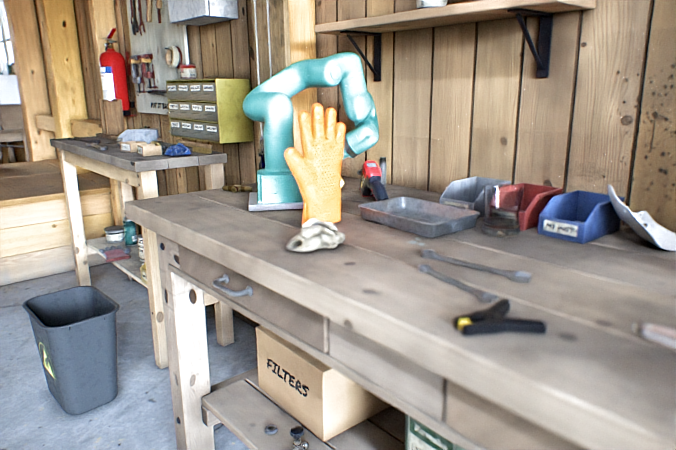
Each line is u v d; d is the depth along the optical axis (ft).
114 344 6.485
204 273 4.092
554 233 3.616
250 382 5.396
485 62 4.580
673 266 3.043
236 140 7.451
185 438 5.169
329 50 6.076
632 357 2.037
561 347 2.117
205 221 4.138
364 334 2.548
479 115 4.711
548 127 4.250
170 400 6.658
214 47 8.046
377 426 4.722
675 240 3.435
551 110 4.208
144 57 9.494
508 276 2.868
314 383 4.454
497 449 2.194
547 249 3.368
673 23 3.490
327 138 3.936
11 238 10.553
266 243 3.538
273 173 4.518
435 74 4.998
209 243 3.679
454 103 4.889
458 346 2.126
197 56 8.497
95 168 8.228
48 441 5.915
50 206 10.920
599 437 1.723
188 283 4.859
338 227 3.925
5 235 10.474
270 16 5.928
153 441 5.894
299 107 6.207
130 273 8.377
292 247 3.358
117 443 5.866
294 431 4.269
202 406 5.150
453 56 4.814
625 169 3.868
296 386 4.688
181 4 7.546
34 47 15.510
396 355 2.592
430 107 5.115
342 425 4.584
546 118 4.250
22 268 10.779
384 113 5.588
